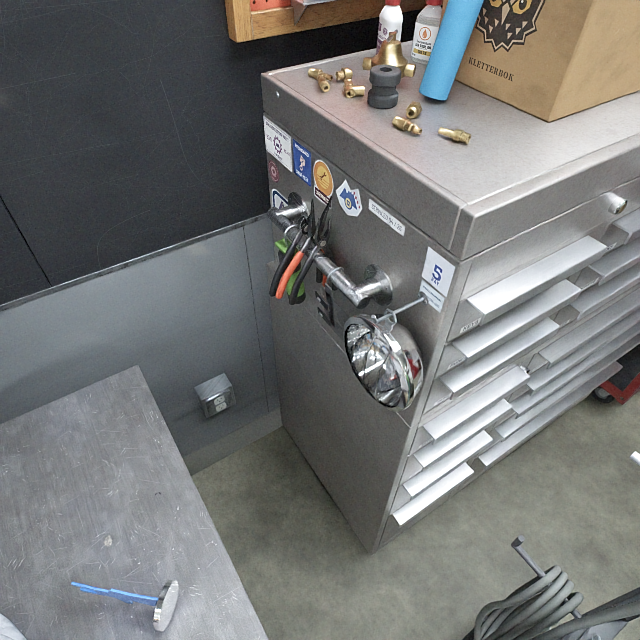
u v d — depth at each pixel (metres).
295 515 1.636
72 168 0.822
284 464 1.766
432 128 0.645
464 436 0.982
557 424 1.896
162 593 0.613
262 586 1.482
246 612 0.662
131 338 1.145
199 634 0.644
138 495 0.776
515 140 0.623
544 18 0.606
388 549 1.562
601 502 1.678
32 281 0.913
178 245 1.047
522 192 0.534
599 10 0.564
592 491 1.705
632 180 0.681
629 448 1.825
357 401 0.998
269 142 0.856
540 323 0.839
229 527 1.606
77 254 0.929
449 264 0.566
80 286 0.978
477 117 0.671
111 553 0.714
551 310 0.745
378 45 0.805
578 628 0.647
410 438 0.875
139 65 0.778
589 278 0.863
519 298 0.632
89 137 0.806
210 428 1.596
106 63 0.750
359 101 0.705
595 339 1.156
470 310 0.651
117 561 0.706
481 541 1.582
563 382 1.192
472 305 0.616
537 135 0.633
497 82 0.700
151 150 0.880
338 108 0.687
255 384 1.578
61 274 0.937
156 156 0.892
